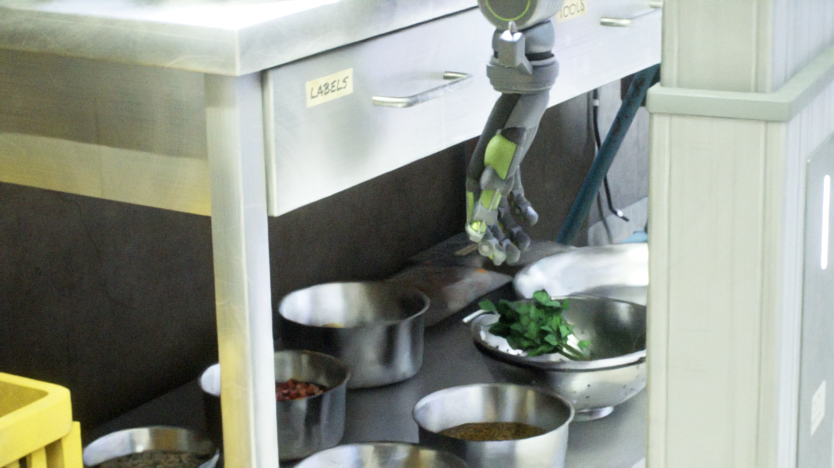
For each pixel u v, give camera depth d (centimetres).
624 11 216.8
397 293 277.0
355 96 174.4
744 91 140.4
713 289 144.0
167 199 171.0
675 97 141.0
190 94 166.6
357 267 304.0
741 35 139.4
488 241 178.2
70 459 170.5
